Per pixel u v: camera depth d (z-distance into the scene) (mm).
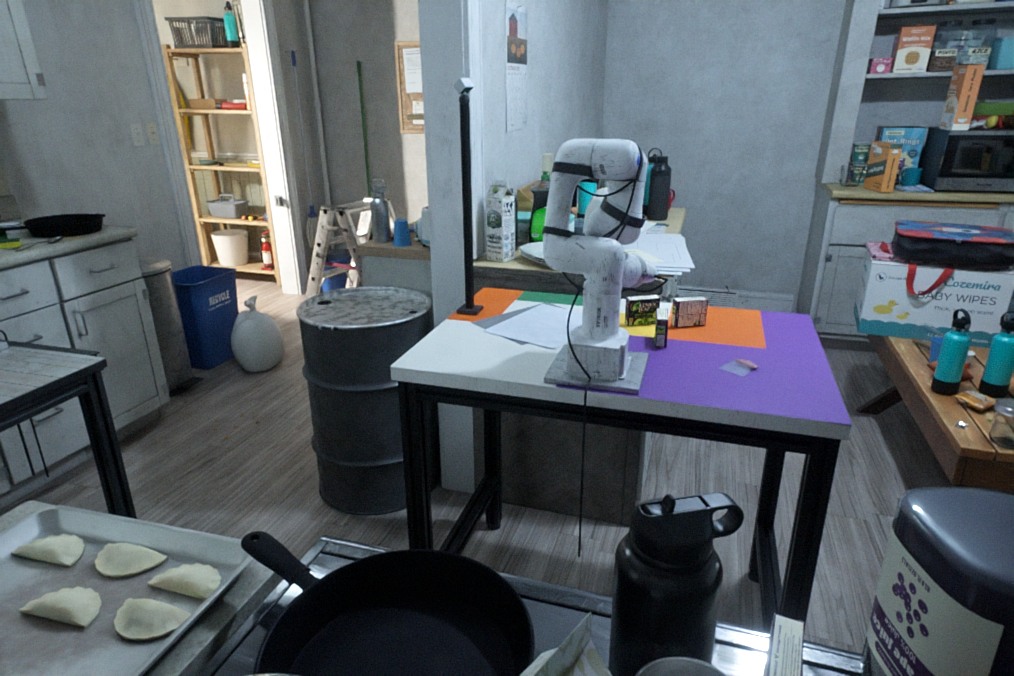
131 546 809
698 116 4136
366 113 4791
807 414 1246
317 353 2200
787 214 4179
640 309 1697
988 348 2599
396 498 2388
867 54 3497
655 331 1579
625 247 2294
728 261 4385
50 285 2438
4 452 2349
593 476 2289
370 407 2232
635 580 540
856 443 2855
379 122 4785
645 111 4218
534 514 2382
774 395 1323
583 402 1356
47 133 3013
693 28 3981
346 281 4994
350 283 4725
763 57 3925
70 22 3071
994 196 3298
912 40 3455
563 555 2174
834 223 3562
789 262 4274
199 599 746
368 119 4802
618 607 569
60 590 755
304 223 4915
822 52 3831
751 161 4135
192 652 679
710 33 3963
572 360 1368
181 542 819
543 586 758
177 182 3711
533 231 2314
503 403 1432
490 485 2164
